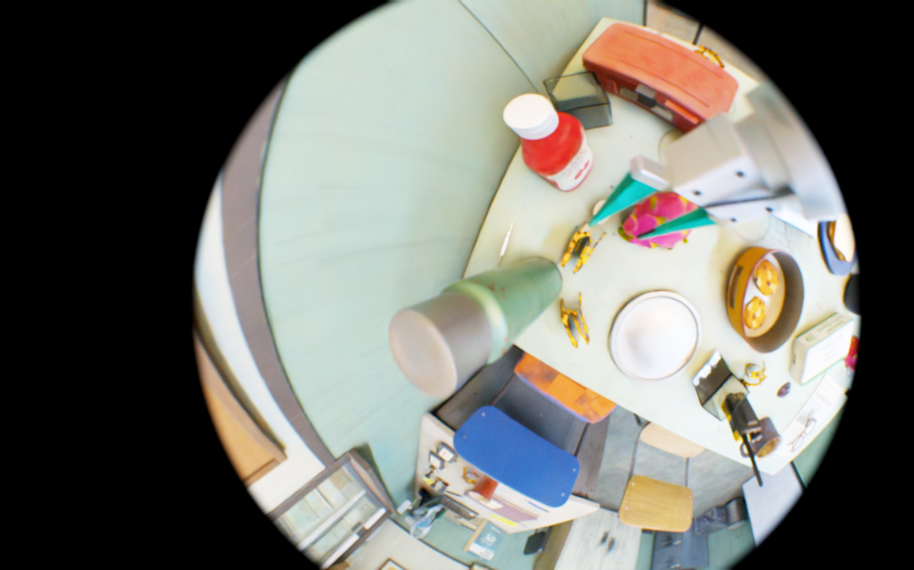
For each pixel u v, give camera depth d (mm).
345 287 207
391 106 121
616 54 148
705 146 68
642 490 508
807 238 152
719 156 62
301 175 89
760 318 240
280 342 129
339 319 215
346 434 292
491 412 650
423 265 333
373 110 109
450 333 139
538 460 577
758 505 525
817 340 144
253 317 87
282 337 131
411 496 1242
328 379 222
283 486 111
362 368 295
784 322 200
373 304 268
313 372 190
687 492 486
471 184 320
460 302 166
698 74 112
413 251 295
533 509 651
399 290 309
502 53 153
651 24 354
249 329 83
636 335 347
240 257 60
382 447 465
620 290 345
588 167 278
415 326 139
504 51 151
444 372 140
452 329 142
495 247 399
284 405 136
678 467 1158
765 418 256
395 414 471
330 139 93
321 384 209
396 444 551
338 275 189
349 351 253
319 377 203
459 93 171
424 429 688
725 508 974
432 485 784
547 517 649
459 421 725
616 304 353
